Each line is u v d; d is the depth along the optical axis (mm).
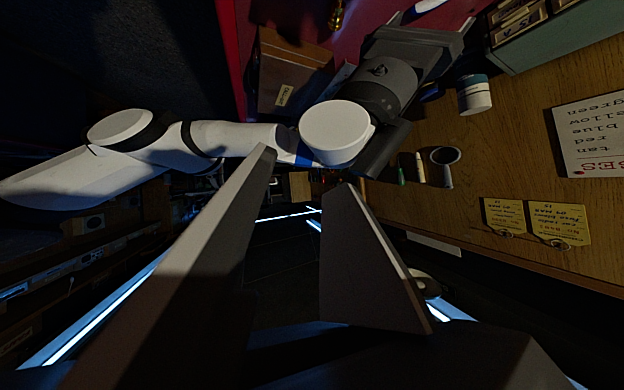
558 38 229
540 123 300
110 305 1055
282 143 203
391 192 636
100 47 907
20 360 1118
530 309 1149
